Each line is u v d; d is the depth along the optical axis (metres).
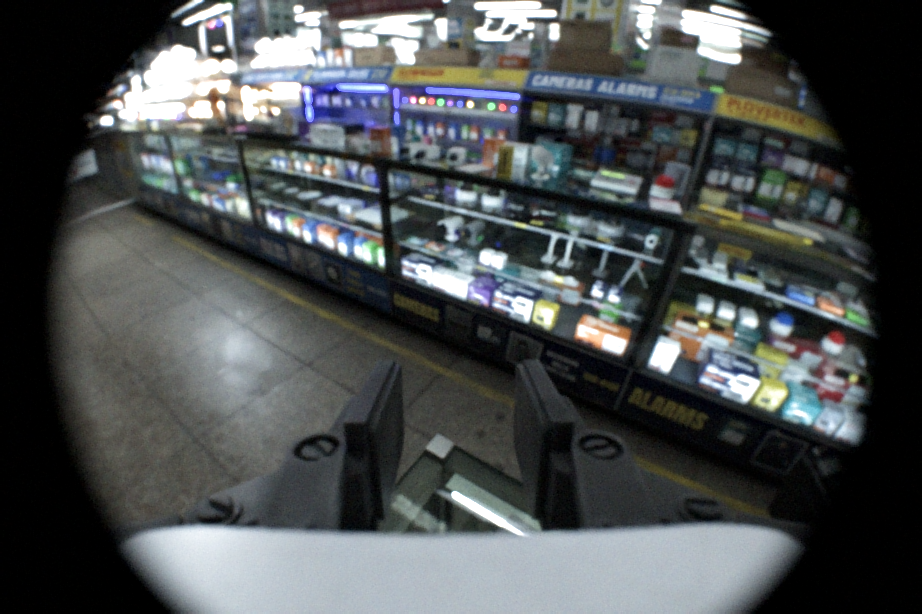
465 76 2.776
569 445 0.081
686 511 0.061
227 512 0.060
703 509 0.059
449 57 2.974
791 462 1.231
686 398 1.374
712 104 2.019
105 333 1.931
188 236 3.173
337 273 2.235
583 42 2.373
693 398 1.357
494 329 1.751
